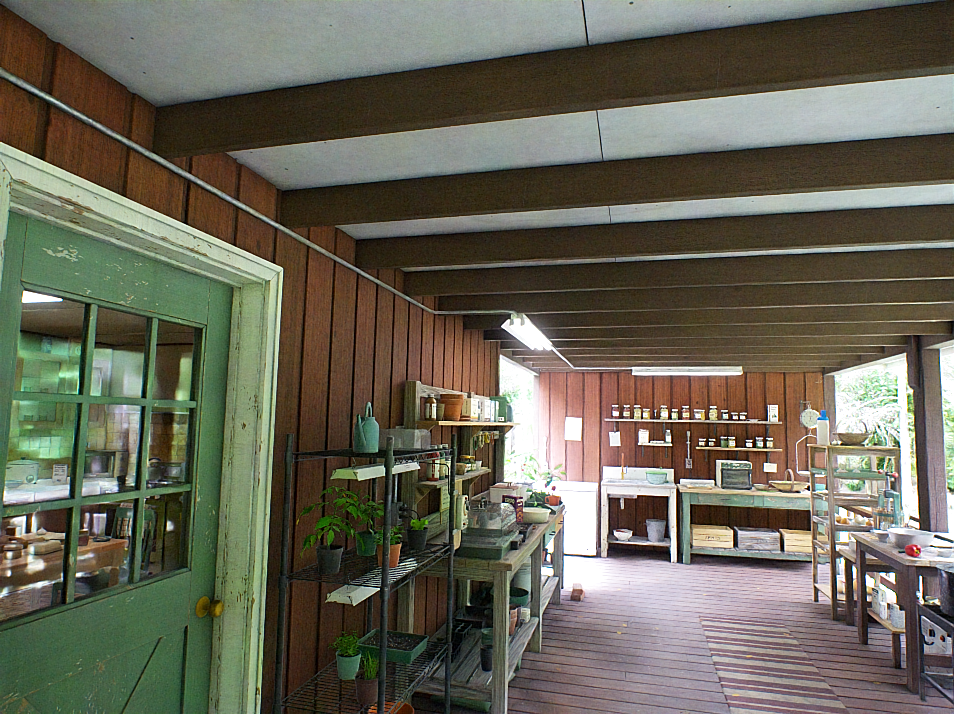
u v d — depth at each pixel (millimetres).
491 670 3195
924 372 4660
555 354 6174
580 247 2510
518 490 5005
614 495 7188
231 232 1942
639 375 7752
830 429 7108
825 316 3895
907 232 2194
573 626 4640
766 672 3795
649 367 7073
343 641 2301
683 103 1550
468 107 1373
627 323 4222
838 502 4988
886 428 20953
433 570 3177
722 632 4534
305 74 1456
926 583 4271
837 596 4990
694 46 1253
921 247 2703
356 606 2773
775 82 1204
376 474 2307
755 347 5681
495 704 3006
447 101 1389
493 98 1360
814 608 5194
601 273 3086
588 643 4291
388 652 2477
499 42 1317
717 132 1698
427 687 3120
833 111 1565
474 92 1373
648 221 2456
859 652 4170
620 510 7638
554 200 1929
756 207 2271
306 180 2111
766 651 4158
